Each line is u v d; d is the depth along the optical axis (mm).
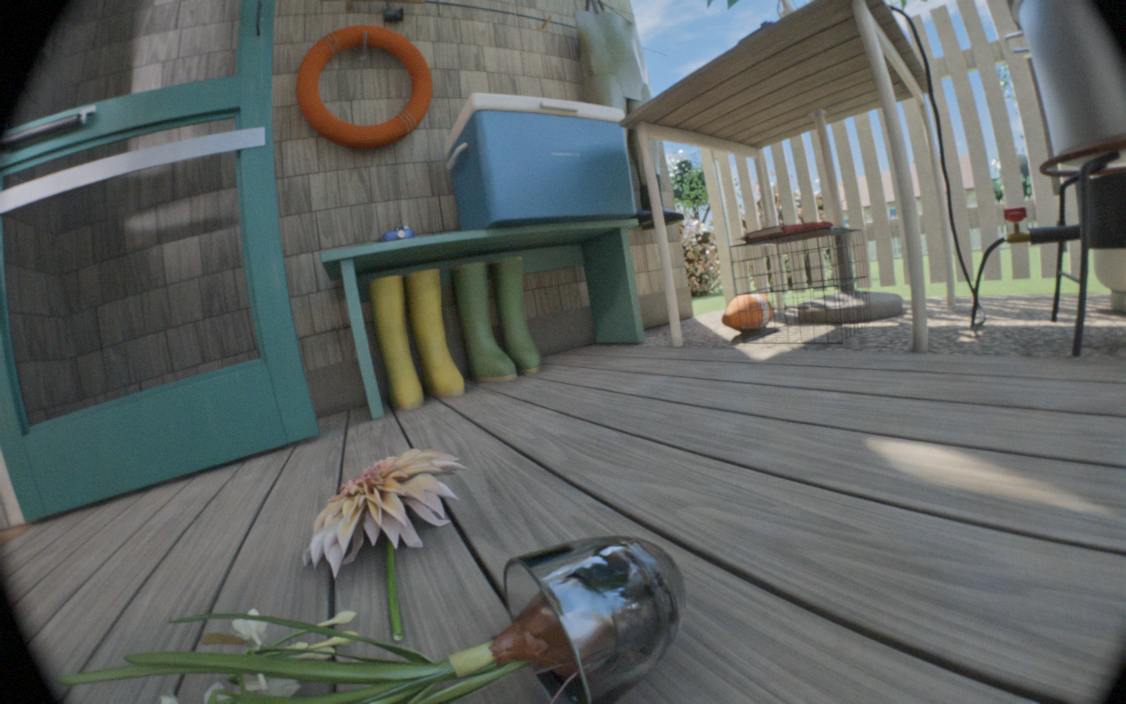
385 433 815
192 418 664
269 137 733
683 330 1612
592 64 1508
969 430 312
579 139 1180
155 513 471
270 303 774
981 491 223
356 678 125
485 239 1146
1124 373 254
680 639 201
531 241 1361
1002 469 234
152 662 87
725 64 798
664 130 1169
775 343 967
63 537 348
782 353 854
